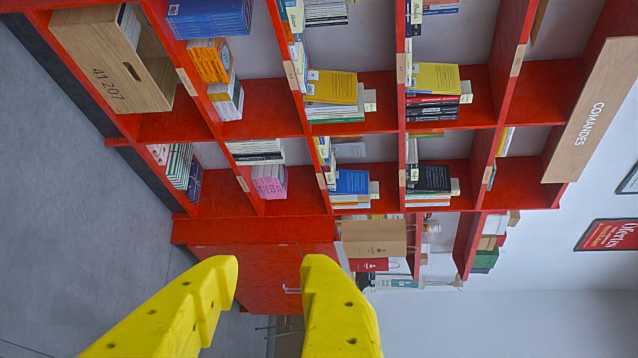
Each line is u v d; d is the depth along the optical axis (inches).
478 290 189.84
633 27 65.30
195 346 4.26
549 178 92.06
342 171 103.11
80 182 81.28
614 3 70.50
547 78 82.28
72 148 79.58
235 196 113.95
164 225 110.13
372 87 86.11
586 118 76.62
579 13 75.53
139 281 98.60
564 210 131.91
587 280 176.53
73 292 78.50
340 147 104.09
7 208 65.82
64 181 77.35
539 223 139.02
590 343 176.96
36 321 70.30
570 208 130.84
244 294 140.63
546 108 79.83
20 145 68.54
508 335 181.64
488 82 83.44
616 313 180.19
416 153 91.89
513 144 105.40
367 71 87.77
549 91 81.14
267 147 87.89
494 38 79.01
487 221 119.71
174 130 87.60
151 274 103.50
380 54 84.19
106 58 70.44
